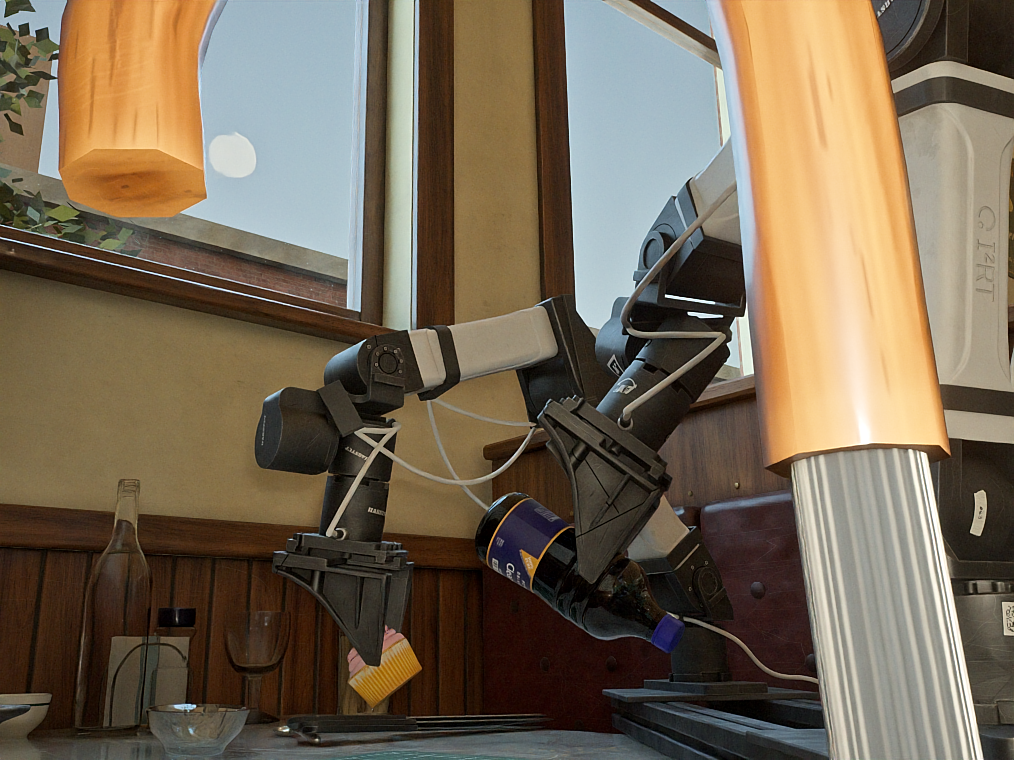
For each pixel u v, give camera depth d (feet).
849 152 0.335
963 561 1.484
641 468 2.374
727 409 5.058
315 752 3.125
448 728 3.633
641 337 2.411
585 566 2.205
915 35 1.621
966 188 1.623
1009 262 13.646
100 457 4.906
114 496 4.908
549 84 7.800
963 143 1.627
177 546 4.988
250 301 5.497
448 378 3.036
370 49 7.154
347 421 2.747
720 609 3.476
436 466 6.281
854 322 0.316
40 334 4.849
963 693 0.294
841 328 0.317
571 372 3.300
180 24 0.427
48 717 4.479
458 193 6.957
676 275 2.314
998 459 1.642
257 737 3.750
